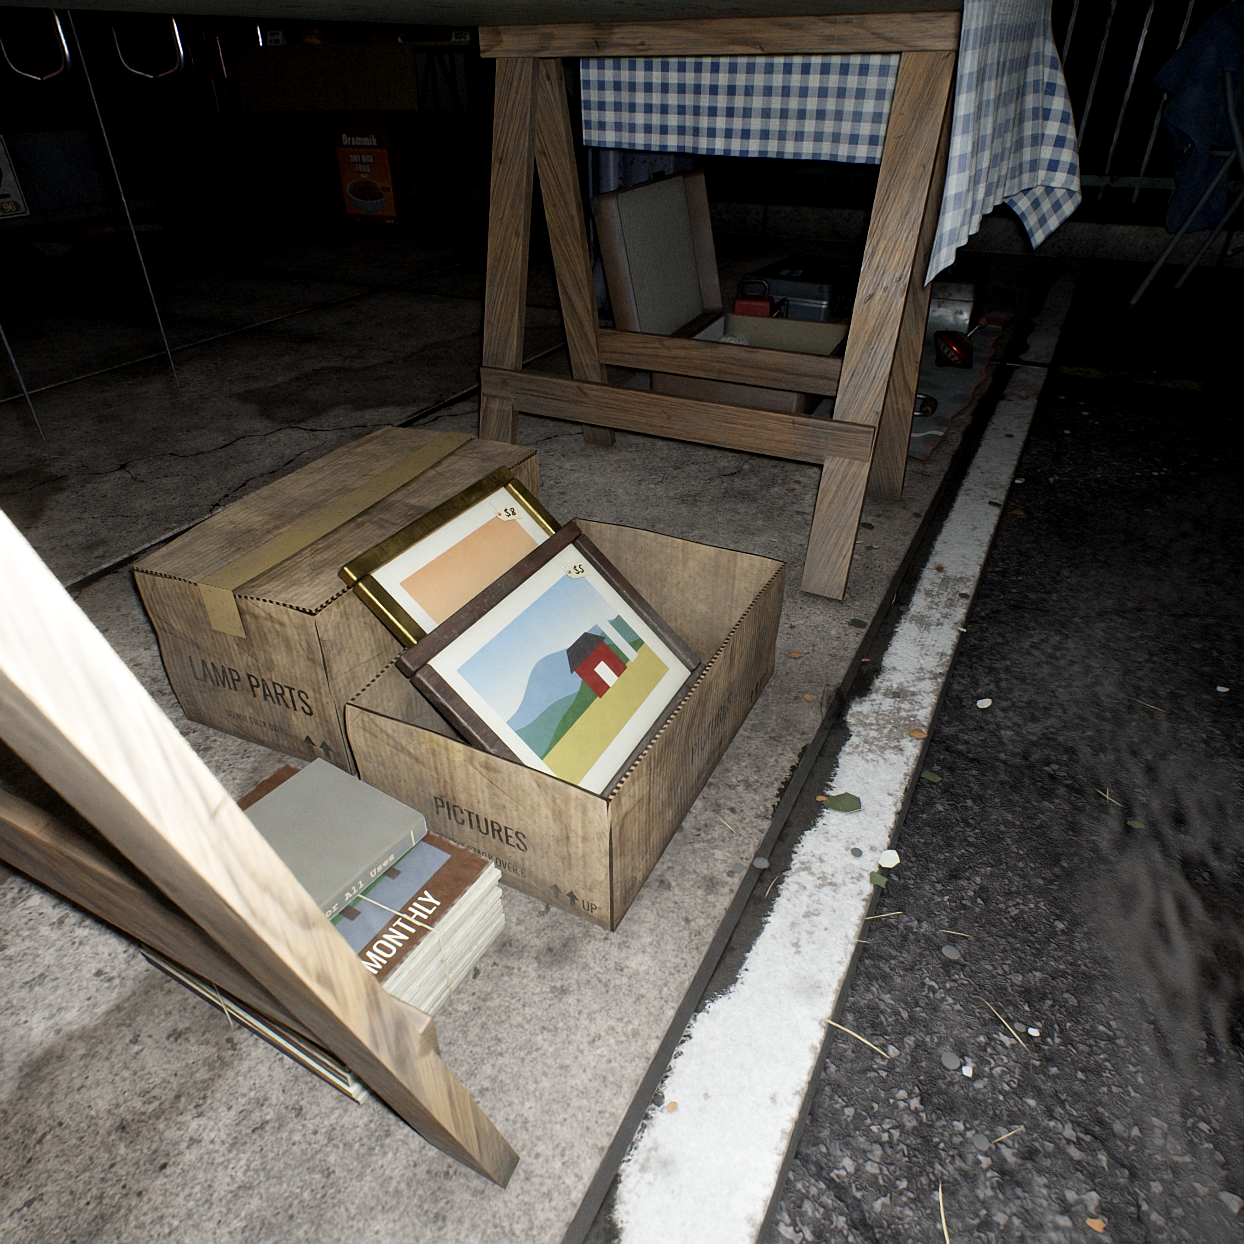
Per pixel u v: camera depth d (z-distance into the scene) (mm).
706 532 1481
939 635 1209
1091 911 815
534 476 1233
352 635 927
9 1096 679
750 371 1536
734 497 1598
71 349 2486
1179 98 2366
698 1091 677
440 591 948
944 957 774
